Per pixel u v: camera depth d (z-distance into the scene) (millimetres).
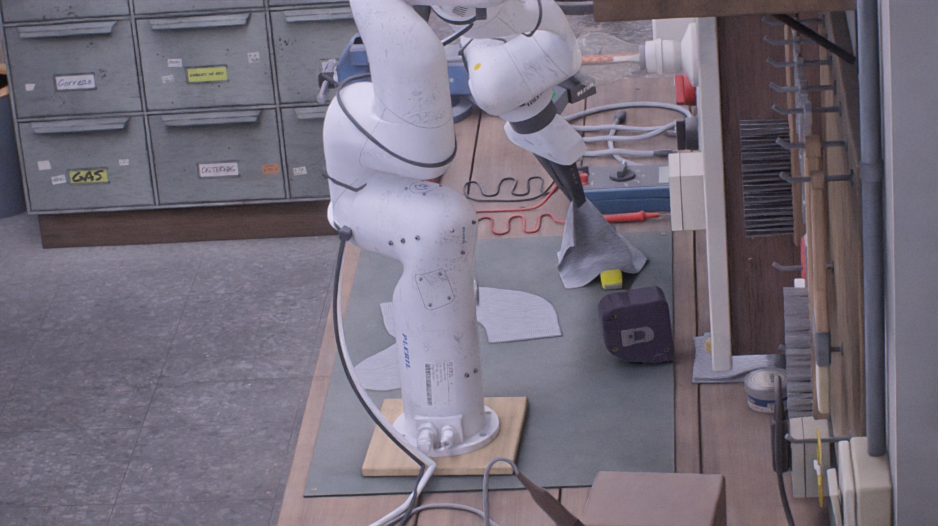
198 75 5880
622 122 4113
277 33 5830
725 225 2939
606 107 4158
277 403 5334
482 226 3800
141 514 4967
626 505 2869
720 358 3005
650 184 3795
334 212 3140
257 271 5913
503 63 3315
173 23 5806
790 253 2961
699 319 3479
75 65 5888
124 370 5518
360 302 3596
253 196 5992
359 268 3695
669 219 3772
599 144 4040
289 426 5241
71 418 5340
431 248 3062
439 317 3108
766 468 3111
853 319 2368
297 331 5624
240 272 5915
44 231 6095
